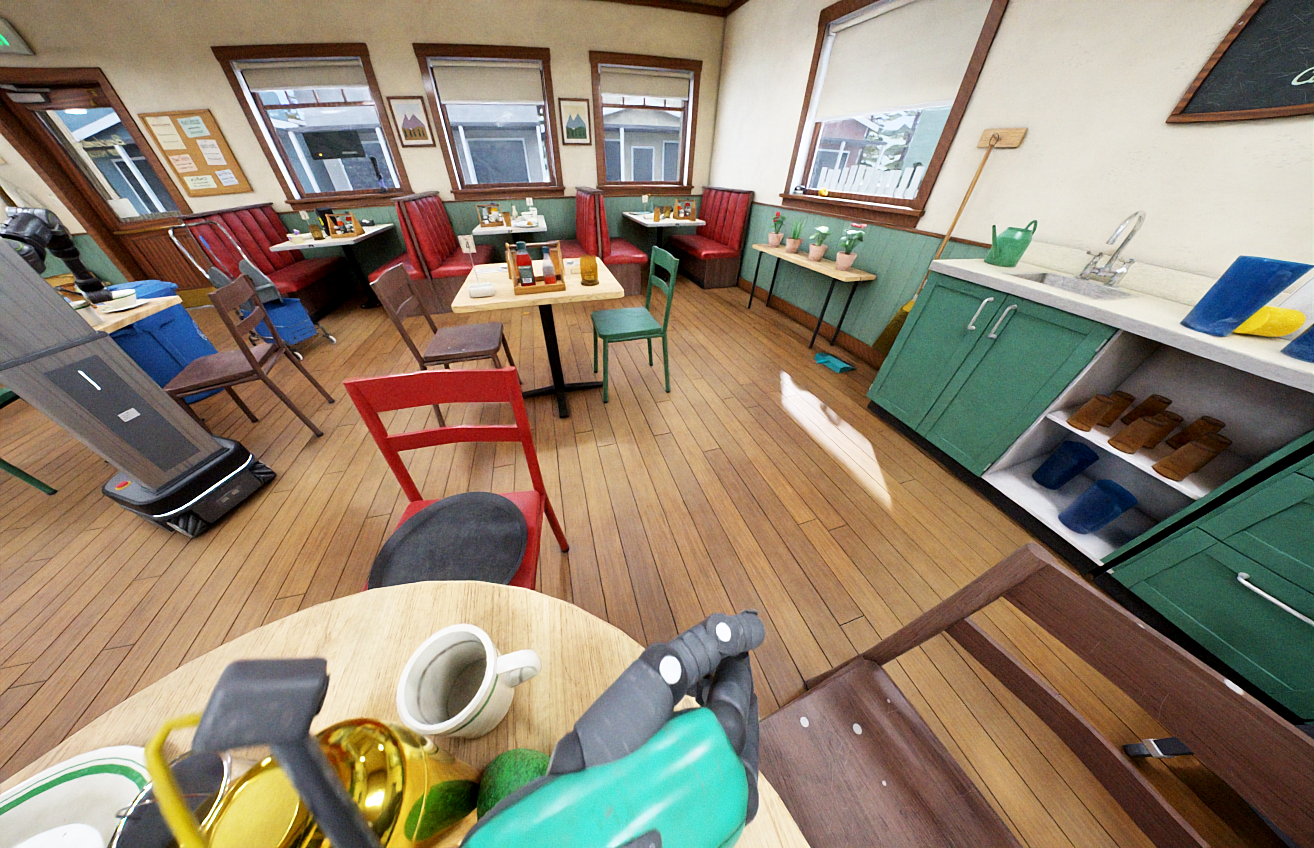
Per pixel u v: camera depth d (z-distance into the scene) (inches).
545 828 4.13
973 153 62.86
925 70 69.40
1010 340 47.96
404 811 5.95
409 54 111.79
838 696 21.31
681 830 4.57
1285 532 27.02
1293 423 33.85
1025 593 15.29
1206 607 32.12
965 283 52.34
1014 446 49.92
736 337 110.82
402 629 14.89
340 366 94.36
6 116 90.57
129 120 98.57
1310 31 29.82
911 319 62.30
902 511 54.33
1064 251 52.05
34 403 33.30
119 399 39.34
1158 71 39.12
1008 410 49.65
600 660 14.11
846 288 99.93
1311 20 29.72
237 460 52.12
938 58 66.41
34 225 35.79
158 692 12.21
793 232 106.01
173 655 35.62
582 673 13.71
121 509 52.17
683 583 45.04
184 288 135.77
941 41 65.09
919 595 43.12
